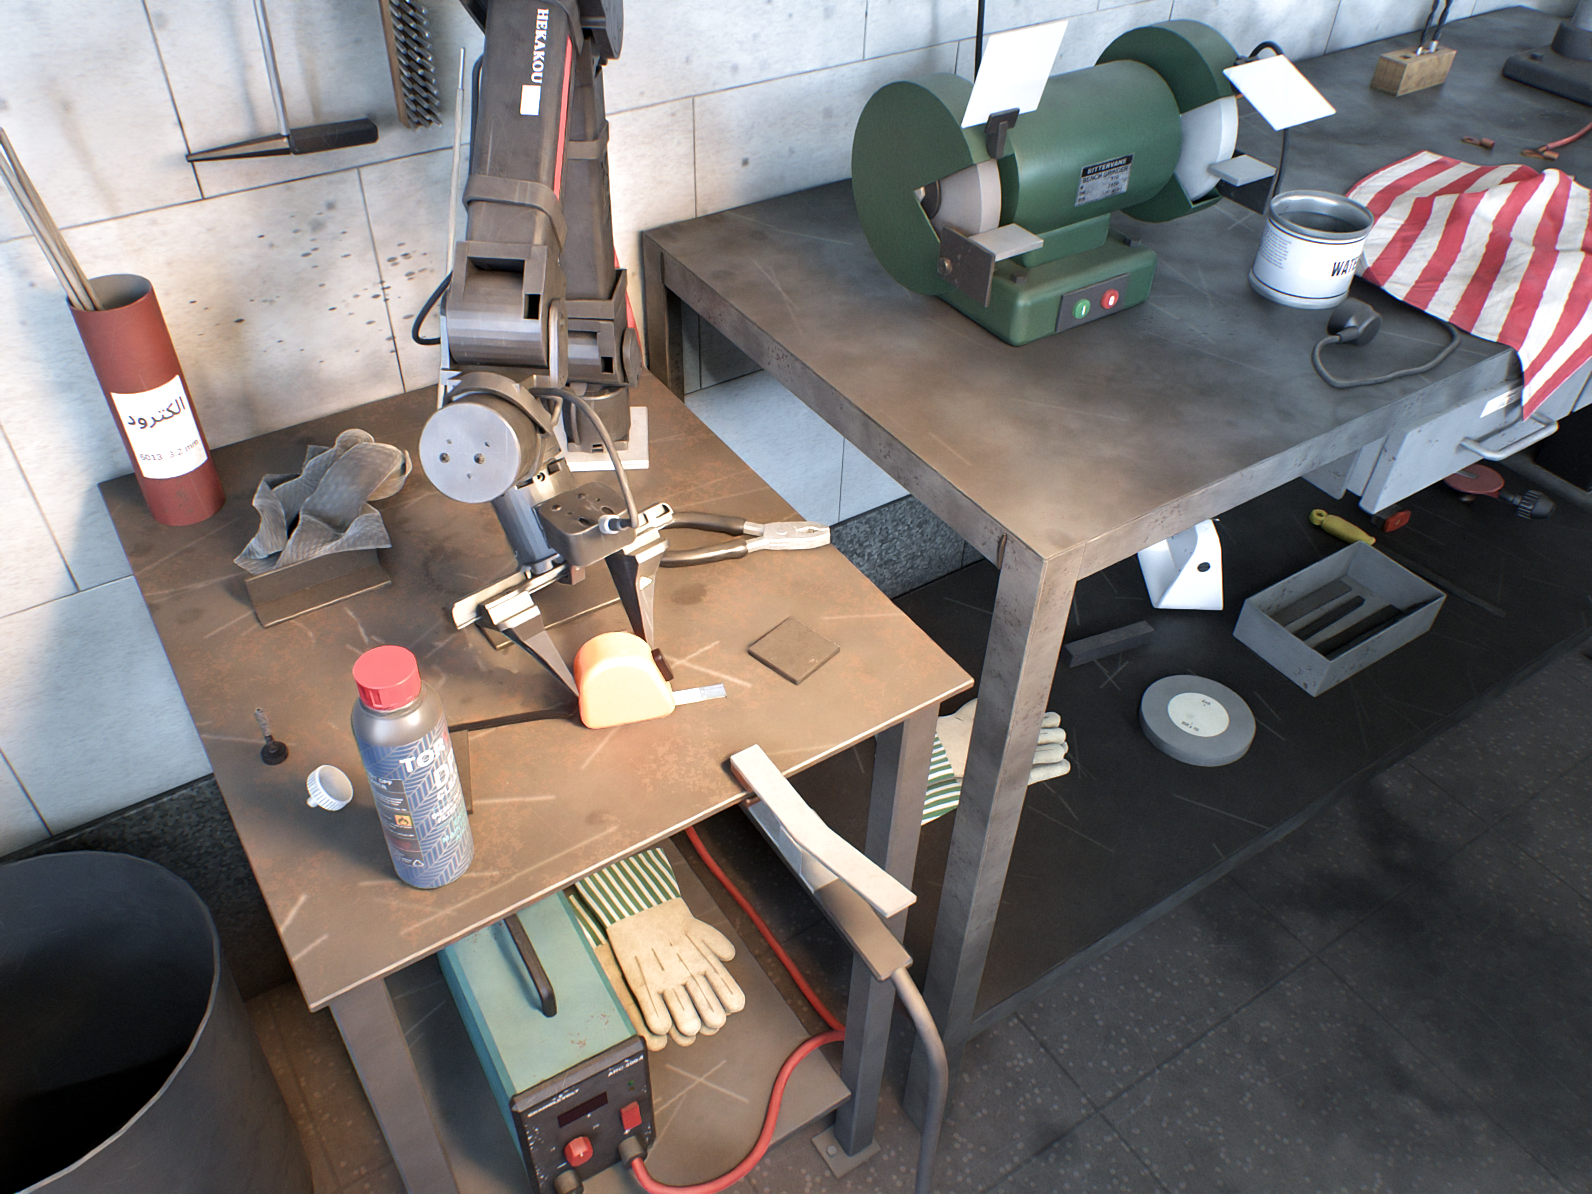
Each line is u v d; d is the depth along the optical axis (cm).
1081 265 109.6
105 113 93.9
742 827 181.3
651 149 121.4
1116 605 186.4
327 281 111.0
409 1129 89.1
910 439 98.6
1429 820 185.2
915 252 103.8
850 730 88.9
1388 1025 160.2
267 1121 124.5
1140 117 104.2
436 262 115.7
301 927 75.9
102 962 130.9
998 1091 152.4
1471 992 164.0
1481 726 199.7
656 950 146.0
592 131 91.7
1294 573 192.9
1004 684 98.2
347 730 87.8
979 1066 154.7
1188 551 178.9
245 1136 118.9
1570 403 126.3
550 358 79.4
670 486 109.9
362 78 102.7
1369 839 182.3
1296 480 211.1
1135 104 104.1
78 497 109.7
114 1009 135.8
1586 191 136.5
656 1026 138.9
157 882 121.2
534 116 79.1
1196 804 158.4
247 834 80.9
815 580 100.9
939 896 147.2
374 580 99.1
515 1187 127.9
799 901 172.1
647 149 121.2
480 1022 119.4
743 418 149.3
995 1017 138.2
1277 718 169.9
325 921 76.2
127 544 102.3
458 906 77.2
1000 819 109.0
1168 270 121.1
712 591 99.6
